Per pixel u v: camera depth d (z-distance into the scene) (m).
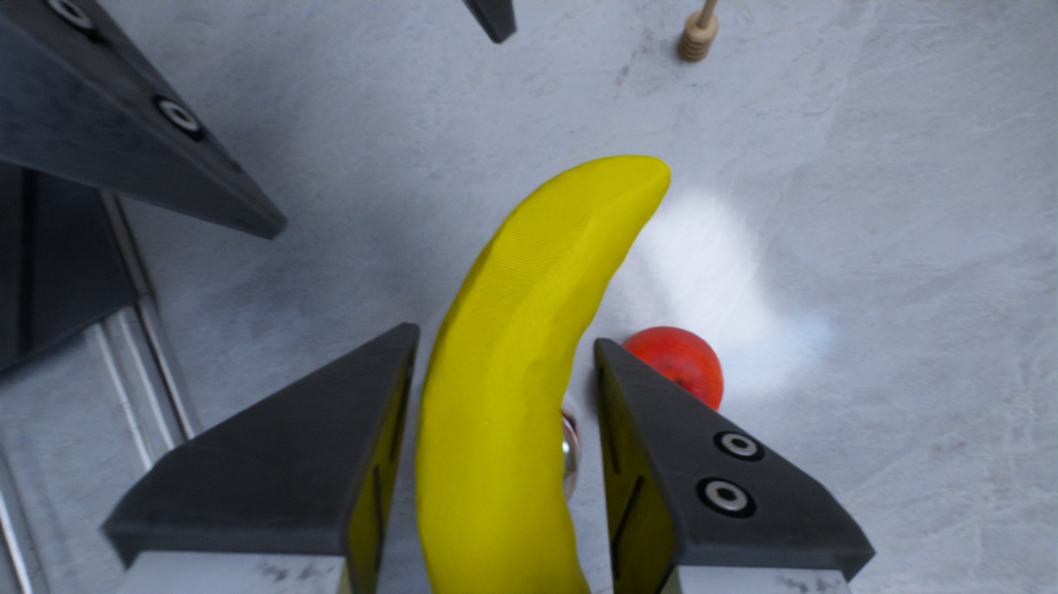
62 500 0.348
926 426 0.299
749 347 0.313
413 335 0.109
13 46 0.062
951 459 0.297
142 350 0.324
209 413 0.343
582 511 0.314
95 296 0.318
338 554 0.060
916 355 0.303
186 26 0.368
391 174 0.344
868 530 0.298
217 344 0.346
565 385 0.112
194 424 0.336
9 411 0.357
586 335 0.323
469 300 0.105
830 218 0.314
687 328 0.317
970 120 0.311
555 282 0.103
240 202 0.081
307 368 0.339
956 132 0.311
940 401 0.300
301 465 0.066
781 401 0.308
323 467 0.067
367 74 0.352
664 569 0.067
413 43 0.350
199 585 0.055
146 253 0.357
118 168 0.073
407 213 0.341
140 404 0.316
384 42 0.352
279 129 0.355
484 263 0.107
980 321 0.301
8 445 0.355
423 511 0.102
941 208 0.308
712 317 0.316
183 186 0.077
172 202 0.078
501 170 0.337
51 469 0.351
